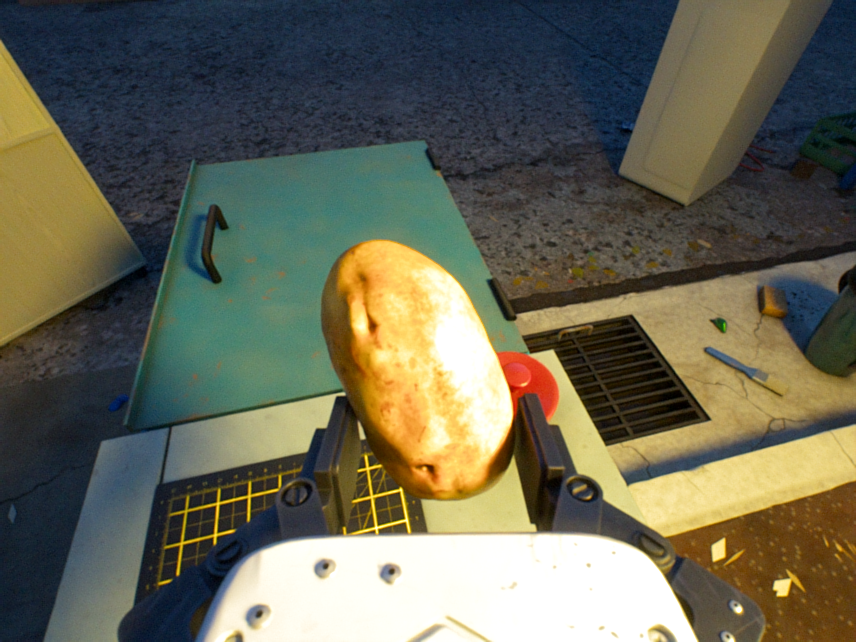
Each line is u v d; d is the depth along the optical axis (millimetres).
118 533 343
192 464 381
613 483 371
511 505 358
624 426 1067
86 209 1456
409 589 87
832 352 1122
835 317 1091
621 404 1122
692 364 1194
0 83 1162
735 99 1662
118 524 347
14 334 1438
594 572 91
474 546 96
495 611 83
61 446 1236
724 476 791
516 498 362
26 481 1168
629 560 93
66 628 302
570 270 1750
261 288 551
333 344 155
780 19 1460
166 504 356
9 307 1402
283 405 421
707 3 1589
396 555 94
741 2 1515
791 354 1218
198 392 447
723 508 752
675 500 762
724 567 689
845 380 1160
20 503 1130
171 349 485
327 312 157
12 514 1110
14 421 1289
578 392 1236
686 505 756
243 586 89
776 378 1163
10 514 1109
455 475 145
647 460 1008
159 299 523
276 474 373
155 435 400
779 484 781
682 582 110
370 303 143
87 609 309
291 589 88
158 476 375
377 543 96
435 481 147
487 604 85
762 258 1799
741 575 682
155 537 339
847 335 1069
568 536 98
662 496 766
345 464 145
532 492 144
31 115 1240
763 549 706
